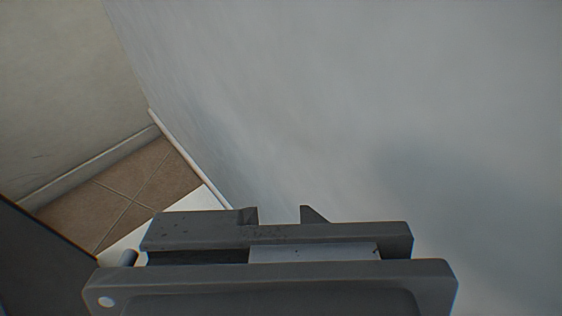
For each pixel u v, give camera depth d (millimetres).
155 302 100
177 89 461
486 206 150
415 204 189
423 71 136
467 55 118
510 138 123
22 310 287
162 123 721
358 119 186
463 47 118
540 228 134
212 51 293
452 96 132
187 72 382
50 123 1206
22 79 1047
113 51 1178
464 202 159
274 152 312
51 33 1013
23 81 1053
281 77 226
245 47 242
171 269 105
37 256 394
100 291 102
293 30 187
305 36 182
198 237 116
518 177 129
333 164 237
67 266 465
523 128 117
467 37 115
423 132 154
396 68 146
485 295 186
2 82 1016
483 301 190
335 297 99
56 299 362
